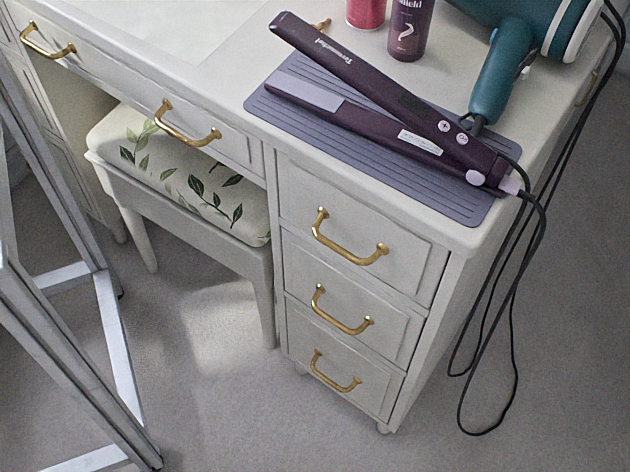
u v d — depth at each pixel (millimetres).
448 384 1298
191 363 1325
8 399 1281
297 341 1103
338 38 747
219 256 1085
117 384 1155
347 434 1241
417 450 1223
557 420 1254
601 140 1676
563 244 1490
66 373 766
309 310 974
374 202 631
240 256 1030
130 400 1138
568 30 666
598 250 1480
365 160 638
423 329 782
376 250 695
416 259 673
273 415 1263
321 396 1285
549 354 1334
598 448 1222
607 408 1267
